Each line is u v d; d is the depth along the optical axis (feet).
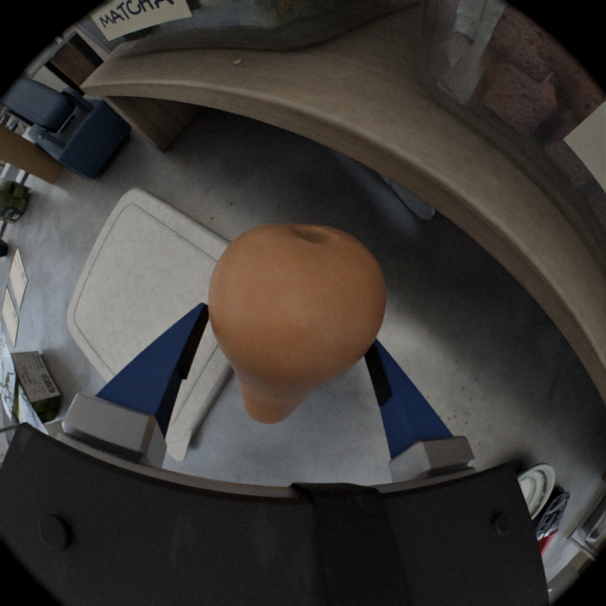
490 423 0.501
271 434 0.551
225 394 0.562
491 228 0.167
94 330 0.555
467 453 0.197
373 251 0.536
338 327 0.213
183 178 0.583
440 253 0.521
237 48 0.181
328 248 0.232
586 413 0.452
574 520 0.410
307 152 0.552
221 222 0.569
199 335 0.268
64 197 0.648
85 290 0.561
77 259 0.622
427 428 0.225
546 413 0.479
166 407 0.187
